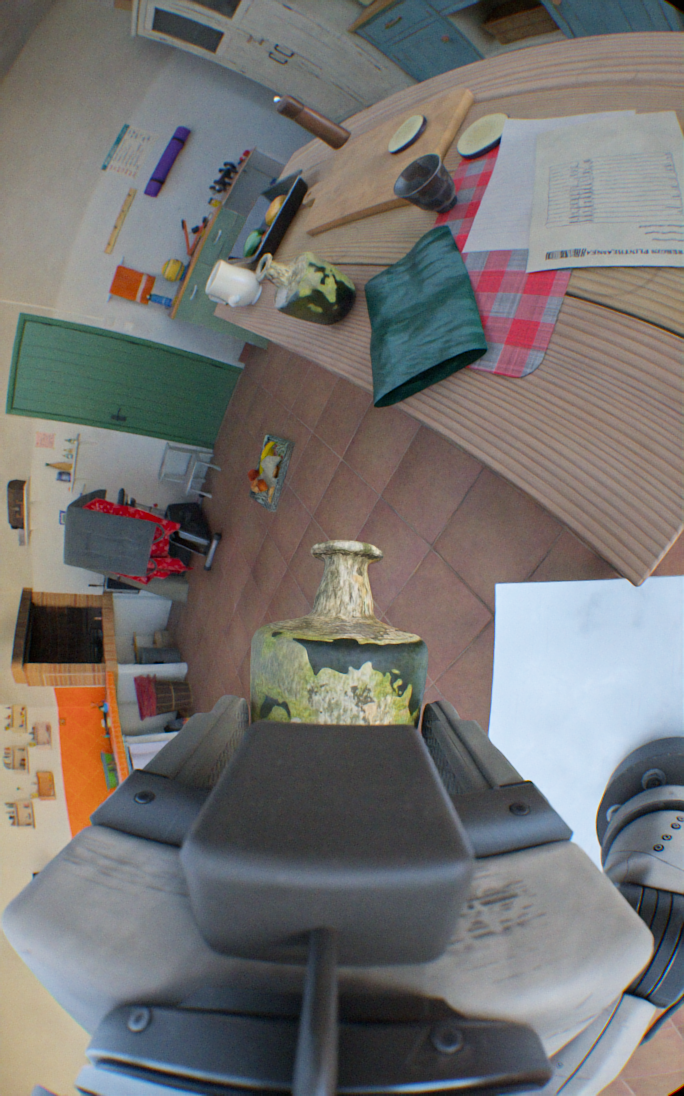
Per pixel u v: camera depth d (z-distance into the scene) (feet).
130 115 3.599
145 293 6.951
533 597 1.252
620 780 0.756
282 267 1.075
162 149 4.636
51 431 8.076
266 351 8.627
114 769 8.183
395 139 0.952
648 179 0.338
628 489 0.533
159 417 9.602
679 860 0.342
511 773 0.261
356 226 1.284
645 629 0.887
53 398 7.570
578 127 0.415
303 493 6.560
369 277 1.194
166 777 0.251
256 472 7.723
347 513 5.520
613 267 0.492
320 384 6.409
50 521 9.656
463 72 0.667
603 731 0.944
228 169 5.170
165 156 4.640
